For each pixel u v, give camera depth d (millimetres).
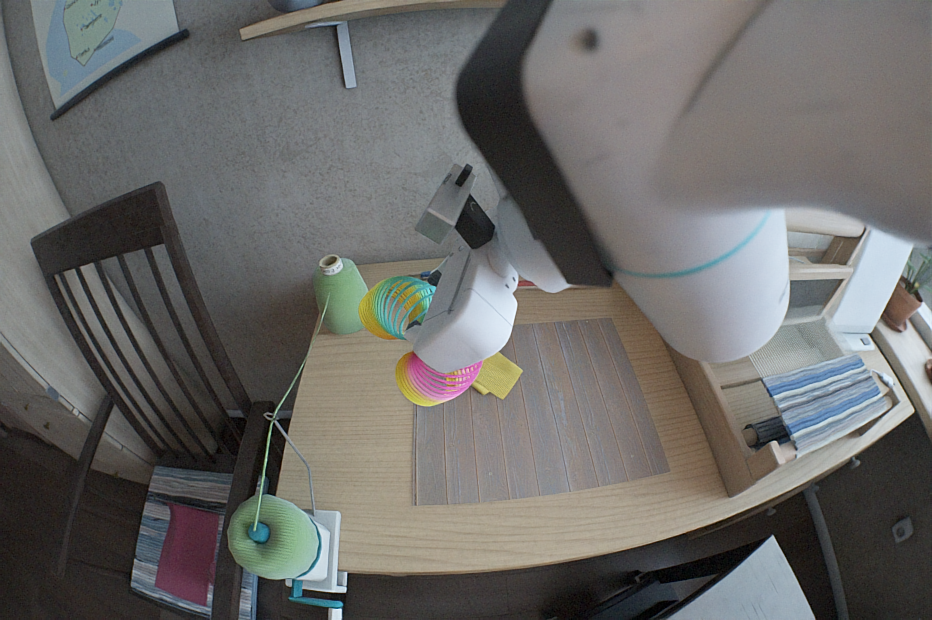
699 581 808
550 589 871
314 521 362
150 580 473
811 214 382
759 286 124
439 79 522
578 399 534
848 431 320
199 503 638
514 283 339
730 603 328
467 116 86
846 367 391
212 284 798
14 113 278
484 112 83
